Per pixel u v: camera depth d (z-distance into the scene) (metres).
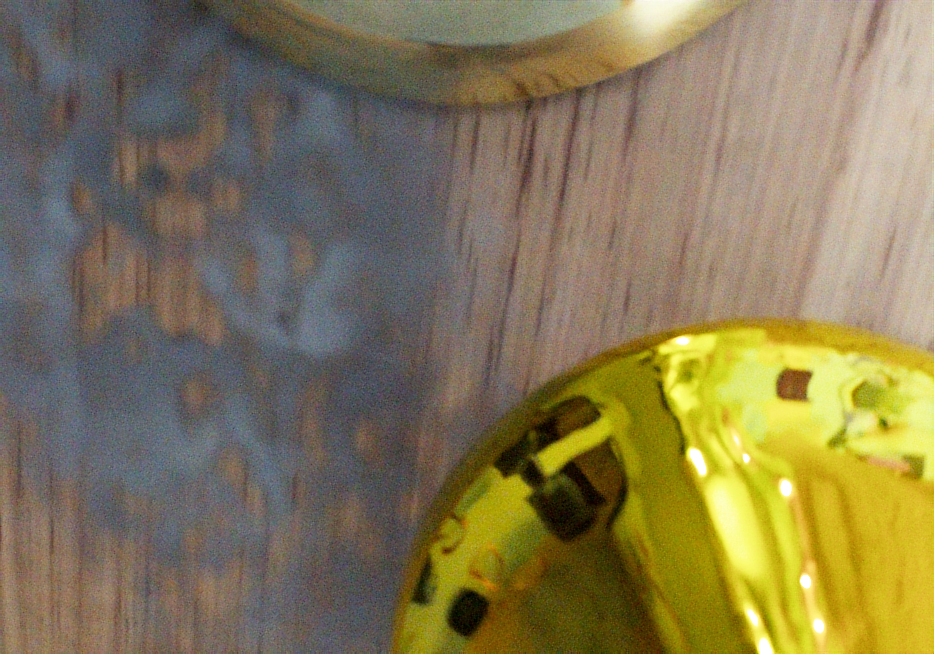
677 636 0.065
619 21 0.107
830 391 0.082
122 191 0.136
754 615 0.063
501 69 0.112
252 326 0.139
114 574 0.158
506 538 0.088
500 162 0.126
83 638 0.164
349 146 0.128
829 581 0.065
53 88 0.132
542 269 0.130
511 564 0.086
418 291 0.133
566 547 0.082
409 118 0.126
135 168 0.135
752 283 0.126
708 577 0.068
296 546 0.151
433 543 0.094
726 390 0.083
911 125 0.116
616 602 0.072
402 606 0.098
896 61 0.114
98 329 0.144
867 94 0.116
